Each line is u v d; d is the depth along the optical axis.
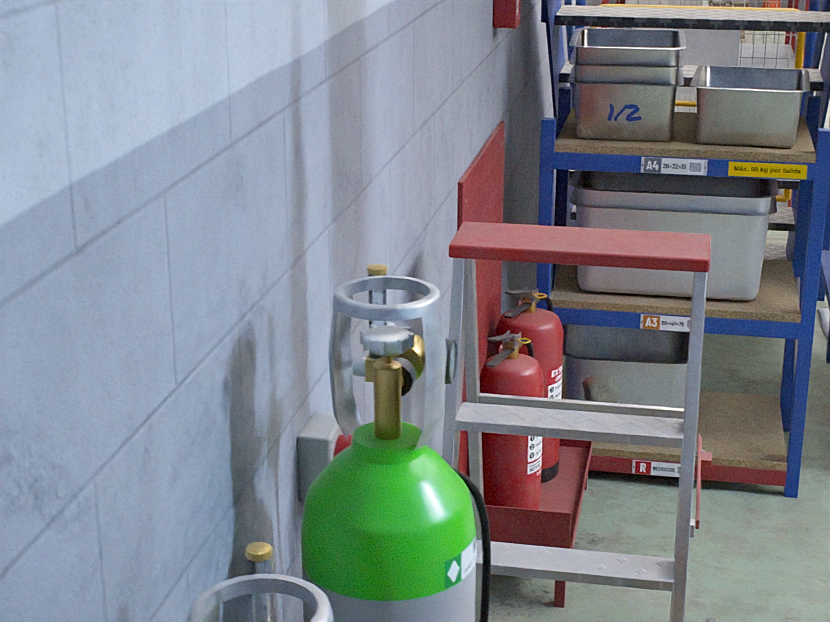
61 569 1.167
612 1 6.545
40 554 1.126
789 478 3.822
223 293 1.533
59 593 1.166
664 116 3.632
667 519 3.722
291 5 1.716
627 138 3.672
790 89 3.835
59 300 1.130
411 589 1.576
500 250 2.480
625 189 4.095
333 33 1.921
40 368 1.105
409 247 2.546
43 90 1.079
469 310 2.689
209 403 1.510
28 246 1.071
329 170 1.947
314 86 1.843
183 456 1.441
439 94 2.744
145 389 1.326
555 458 3.664
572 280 3.942
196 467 1.482
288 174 1.750
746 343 4.958
